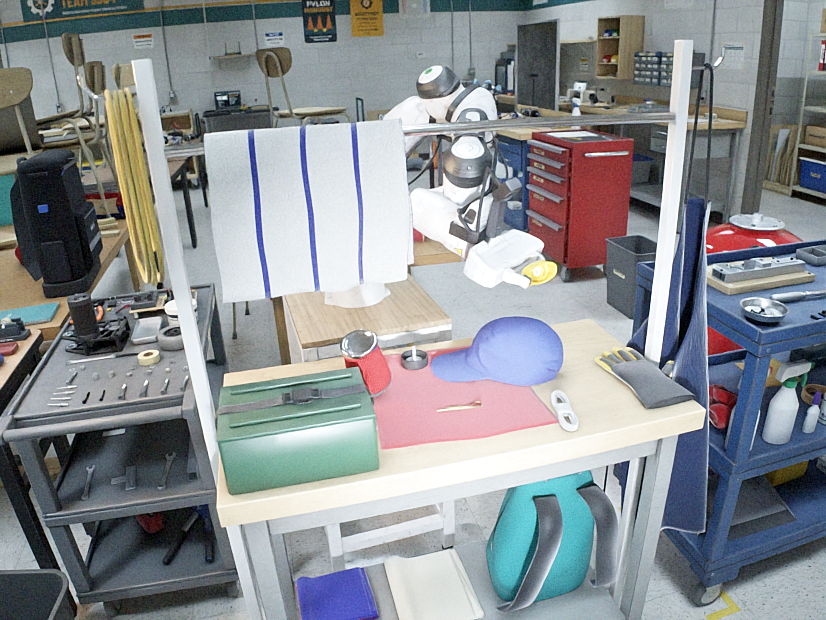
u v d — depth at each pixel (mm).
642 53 5608
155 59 7308
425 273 4250
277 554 1448
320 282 1026
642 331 1361
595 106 5892
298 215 975
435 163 7956
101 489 1500
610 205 3761
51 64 6983
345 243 998
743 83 4616
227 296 988
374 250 1034
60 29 6884
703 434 1321
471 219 1164
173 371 1489
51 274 1956
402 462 1022
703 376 1269
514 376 1208
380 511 1061
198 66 7472
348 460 980
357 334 1174
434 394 1221
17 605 1344
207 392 1063
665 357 1331
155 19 7135
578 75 7125
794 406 1401
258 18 7440
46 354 1573
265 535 1008
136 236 915
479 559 1577
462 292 3892
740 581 1670
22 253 1962
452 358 1313
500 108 8668
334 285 1025
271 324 3547
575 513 1332
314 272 1017
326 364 1359
